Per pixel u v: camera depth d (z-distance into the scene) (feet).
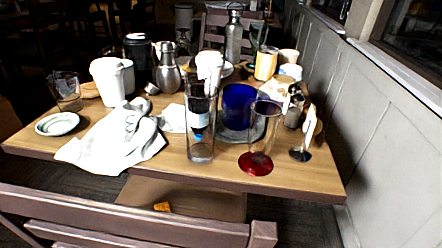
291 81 2.473
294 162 1.676
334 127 4.861
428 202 2.207
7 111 5.247
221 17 4.841
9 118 5.337
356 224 3.472
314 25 7.331
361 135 3.703
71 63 9.783
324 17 6.409
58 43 6.963
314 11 7.417
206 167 1.591
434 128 2.222
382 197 2.945
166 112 2.128
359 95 3.933
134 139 1.779
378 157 3.158
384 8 3.752
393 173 2.797
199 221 0.868
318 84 6.330
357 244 3.296
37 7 5.392
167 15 17.022
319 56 6.530
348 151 4.085
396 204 2.663
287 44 12.516
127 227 0.947
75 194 4.247
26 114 6.368
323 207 4.302
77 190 4.326
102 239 1.181
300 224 3.986
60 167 4.785
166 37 14.007
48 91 7.571
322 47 6.342
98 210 0.886
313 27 7.542
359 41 4.134
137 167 1.564
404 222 2.490
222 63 2.280
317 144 1.867
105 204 0.903
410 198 2.455
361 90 3.882
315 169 1.625
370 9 3.902
